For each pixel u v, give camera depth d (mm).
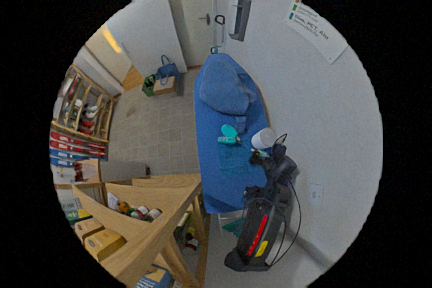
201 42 1108
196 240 409
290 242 282
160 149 1391
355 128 82
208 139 498
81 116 660
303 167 334
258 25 295
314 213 222
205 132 503
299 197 341
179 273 113
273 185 259
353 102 68
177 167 1356
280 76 373
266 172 350
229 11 459
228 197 457
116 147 1388
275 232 173
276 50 307
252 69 636
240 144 494
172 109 1486
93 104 962
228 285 118
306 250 159
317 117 234
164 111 1482
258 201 305
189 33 883
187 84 1561
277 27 192
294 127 375
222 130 473
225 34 917
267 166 350
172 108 1489
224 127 466
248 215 297
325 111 191
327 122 193
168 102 1507
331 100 153
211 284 128
